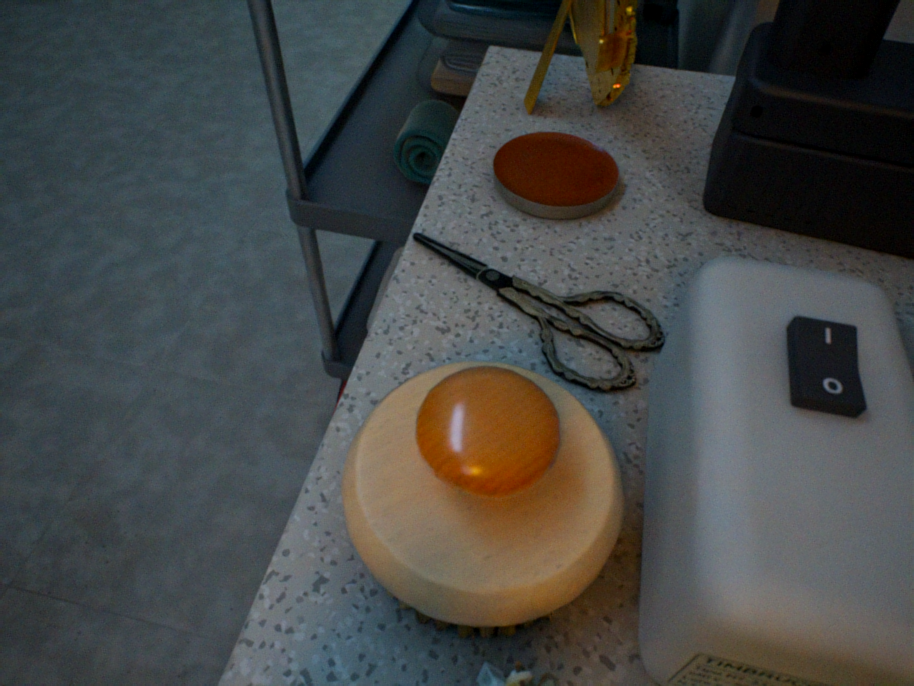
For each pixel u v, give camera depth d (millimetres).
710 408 169
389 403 211
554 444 176
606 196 330
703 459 161
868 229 312
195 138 1864
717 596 139
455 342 278
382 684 193
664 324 287
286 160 825
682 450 176
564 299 290
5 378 1313
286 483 1176
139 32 2263
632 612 208
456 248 316
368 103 1071
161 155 1808
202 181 1737
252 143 1854
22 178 1728
